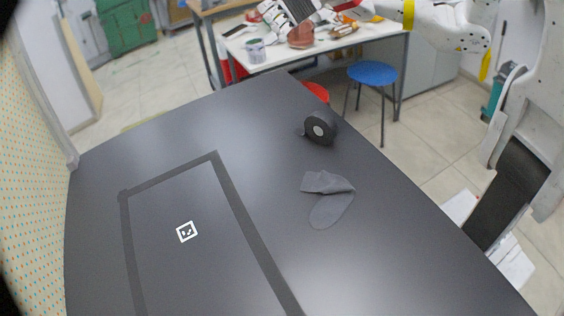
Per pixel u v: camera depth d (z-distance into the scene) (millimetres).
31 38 1554
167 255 518
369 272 468
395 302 420
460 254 462
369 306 422
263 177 653
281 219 568
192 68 3002
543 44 283
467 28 503
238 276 483
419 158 1731
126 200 630
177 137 792
